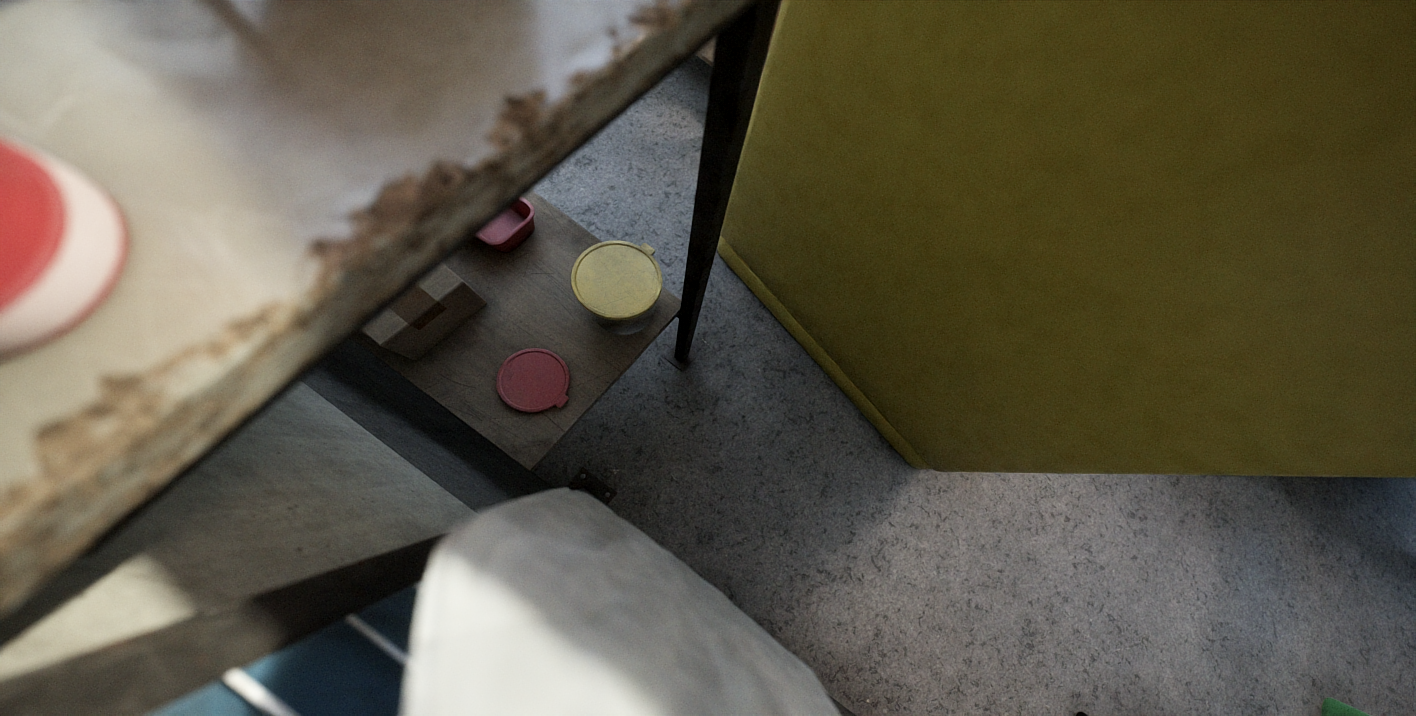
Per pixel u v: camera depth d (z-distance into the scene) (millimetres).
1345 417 367
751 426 1016
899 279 664
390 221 118
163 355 102
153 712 119
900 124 501
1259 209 327
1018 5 356
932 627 975
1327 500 1235
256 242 111
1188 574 1109
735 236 967
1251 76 290
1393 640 1161
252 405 118
